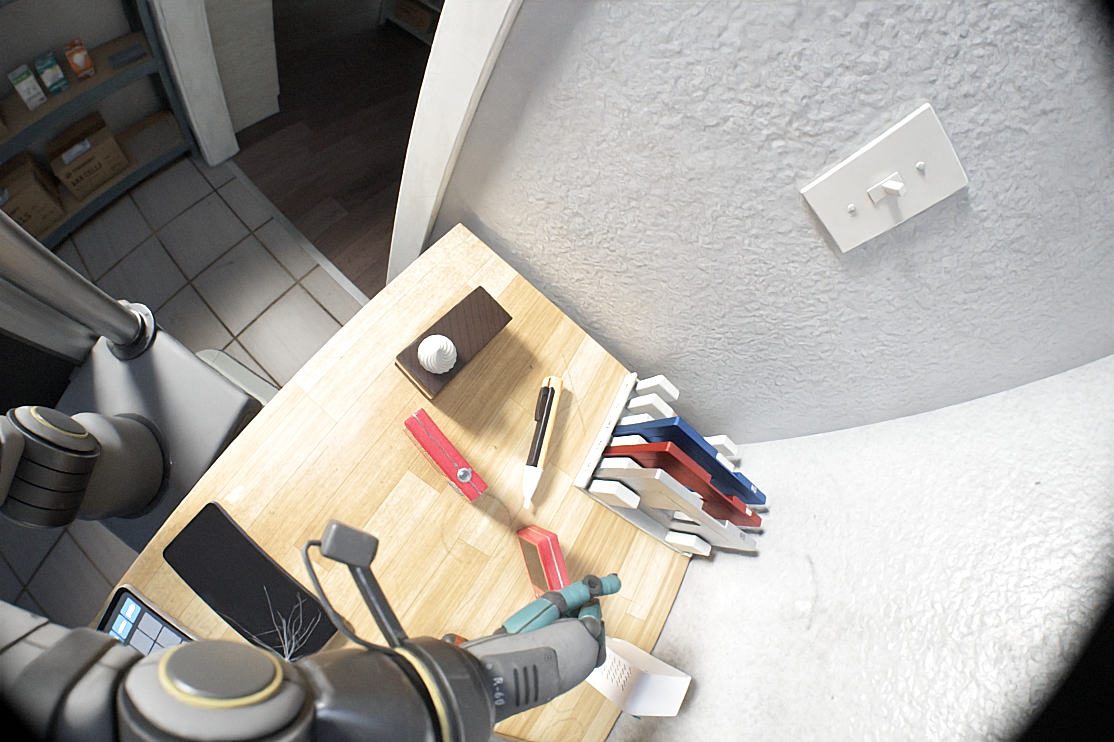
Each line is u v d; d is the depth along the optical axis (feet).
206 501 0.655
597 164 0.973
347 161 4.418
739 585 0.972
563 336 1.412
